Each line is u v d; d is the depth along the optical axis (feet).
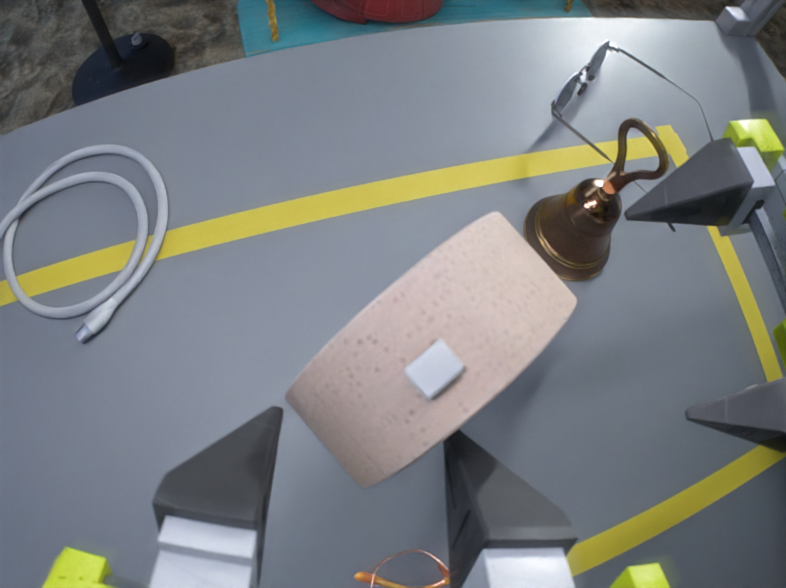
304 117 1.348
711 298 1.267
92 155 1.269
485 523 0.400
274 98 1.364
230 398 1.092
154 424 1.057
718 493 1.088
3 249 1.157
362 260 1.222
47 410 1.038
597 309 1.227
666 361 1.196
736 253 1.325
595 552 1.031
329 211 1.257
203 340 1.129
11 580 0.894
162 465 1.029
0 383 1.043
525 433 1.115
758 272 1.312
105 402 1.061
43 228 1.187
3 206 1.199
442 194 1.298
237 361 1.121
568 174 1.353
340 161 1.308
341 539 1.013
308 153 1.310
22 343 1.082
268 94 1.367
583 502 1.070
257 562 0.393
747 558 1.032
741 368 1.206
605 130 1.421
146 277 1.167
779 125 1.545
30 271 1.145
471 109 1.399
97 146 1.249
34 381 1.056
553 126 1.406
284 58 1.417
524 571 0.370
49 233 1.183
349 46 1.449
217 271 1.186
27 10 4.457
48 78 4.146
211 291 1.169
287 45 2.281
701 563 1.026
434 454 1.087
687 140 1.450
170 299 1.154
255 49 2.260
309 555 0.995
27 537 0.931
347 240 1.236
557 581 0.363
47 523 0.949
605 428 1.130
